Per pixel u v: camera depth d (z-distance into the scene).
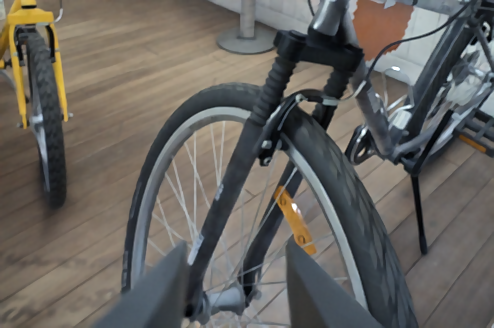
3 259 1.231
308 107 1.891
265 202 1.409
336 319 0.082
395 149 1.177
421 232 1.256
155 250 1.250
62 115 1.365
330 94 0.686
